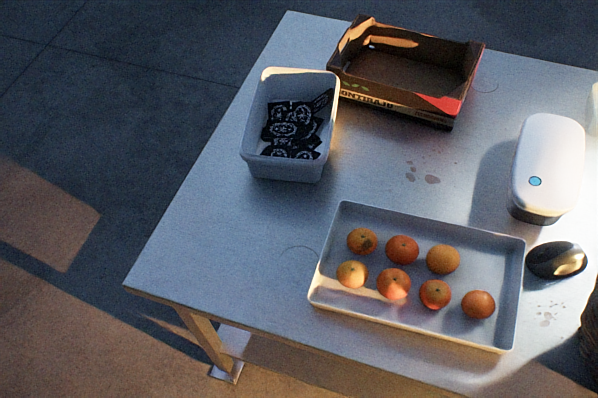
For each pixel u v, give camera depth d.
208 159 1.242
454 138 1.246
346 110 1.304
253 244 1.119
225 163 1.234
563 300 1.028
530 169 1.088
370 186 1.184
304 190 1.186
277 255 1.104
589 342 0.885
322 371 1.552
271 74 1.264
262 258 1.101
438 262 1.027
